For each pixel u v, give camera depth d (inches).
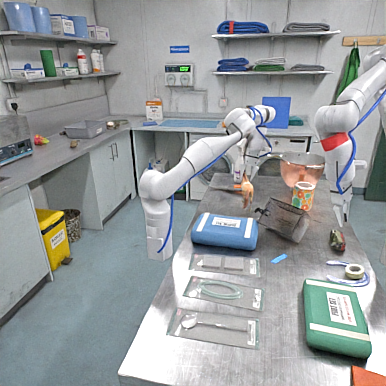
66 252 101.07
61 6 117.45
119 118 151.12
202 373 27.37
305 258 42.93
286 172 60.88
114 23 139.84
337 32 111.67
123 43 142.60
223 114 144.67
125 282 90.43
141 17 136.08
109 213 123.02
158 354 29.21
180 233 115.66
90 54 139.06
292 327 31.93
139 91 150.35
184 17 132.02
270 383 26.44
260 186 67.54
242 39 130.29
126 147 133.35
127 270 95.62
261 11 124.46
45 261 87.43
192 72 137.92
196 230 45.98
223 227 46.60
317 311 31.61
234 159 129.70
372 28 118.20
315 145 141.35
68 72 112.82
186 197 141.17
